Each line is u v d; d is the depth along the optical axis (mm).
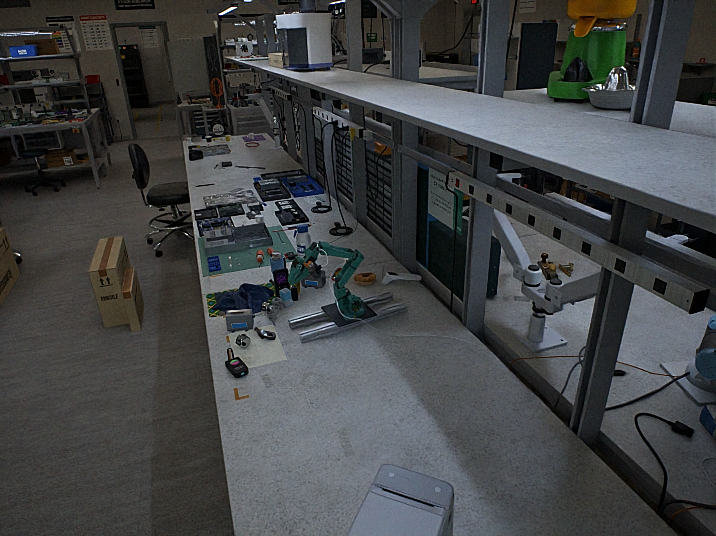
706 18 5632
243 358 1667
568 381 1502
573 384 1489
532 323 1654
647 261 977
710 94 5531
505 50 1415
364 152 2721
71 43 6434
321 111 2989
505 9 1366
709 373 1290
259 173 3882
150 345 3216
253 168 4034
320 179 3817
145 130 10905
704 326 1742
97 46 9083
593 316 1175
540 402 1423
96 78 8915
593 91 1192
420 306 1942
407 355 1653
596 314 1169
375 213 2762
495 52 1407
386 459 1253
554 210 1345
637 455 1231
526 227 2663
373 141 2900
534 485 1164
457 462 1236
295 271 1698
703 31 5695
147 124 11677
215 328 1844
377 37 10734
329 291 2079
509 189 1524
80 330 3407
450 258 1997
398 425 1361
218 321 1889
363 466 1235
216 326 1857
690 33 5850
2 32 5874
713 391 1404
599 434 1321
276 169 3977
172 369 2975
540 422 1351
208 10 4773
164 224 5306
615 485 1152
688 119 1078
